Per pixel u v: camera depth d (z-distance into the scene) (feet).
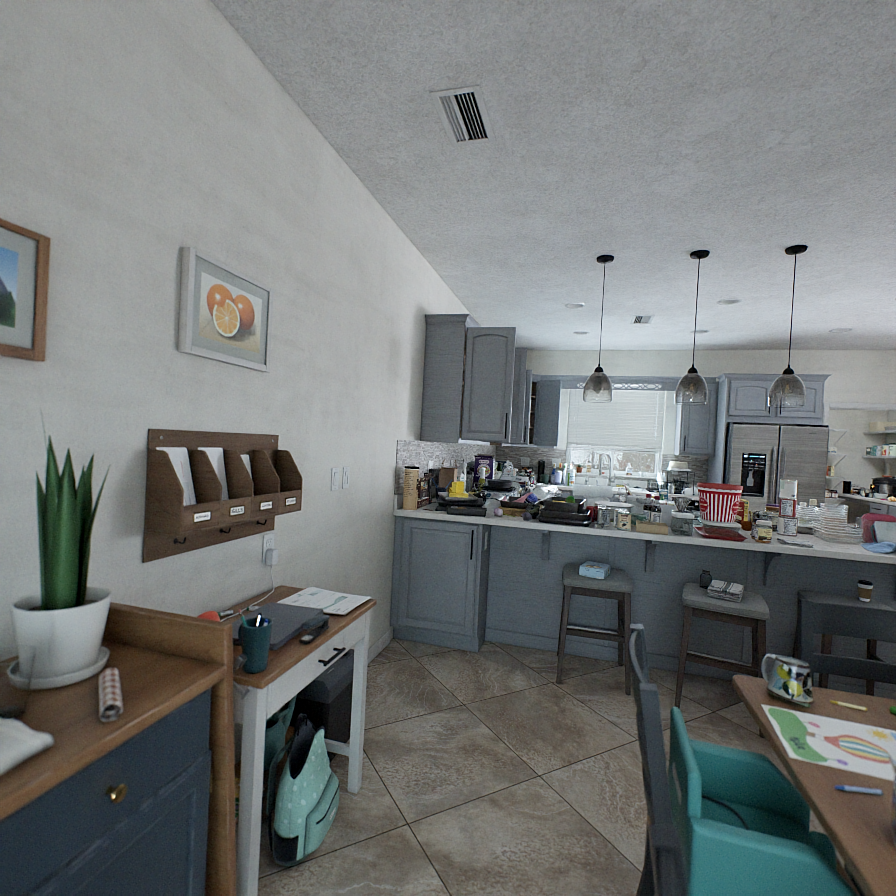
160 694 3.166
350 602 6.122
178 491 4.549
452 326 12.133
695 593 8.855
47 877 2.482
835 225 9.213
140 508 4.620
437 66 5.829
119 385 4.344
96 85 4.001
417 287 11.580
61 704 2.995
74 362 3.953
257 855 4.293
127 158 4.299
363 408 9.129
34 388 3.677
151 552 4.727
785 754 3.412
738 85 5.878
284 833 5.095
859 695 4.341
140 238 4.464
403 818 5.903
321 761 5.570
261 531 6.346
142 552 4.668
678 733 3.637
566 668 10.170
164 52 4.600
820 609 5.238
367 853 5.378
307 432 7.330
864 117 6.308
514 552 11.236
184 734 3.302
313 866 5.180
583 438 21.971
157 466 4.615
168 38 4.634
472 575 10.428
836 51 5.319
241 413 5.902
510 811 6.107
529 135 7.029
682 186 8.152
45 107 3.645
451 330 12.140
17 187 3.497
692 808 3.172
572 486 20.041
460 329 12.077
